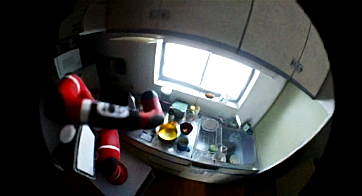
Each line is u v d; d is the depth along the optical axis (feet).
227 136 3.387
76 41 2.658
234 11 0.875
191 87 3.335
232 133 3.258
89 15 0.796
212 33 1.122
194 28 1.133
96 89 3.019
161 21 1.142
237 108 2.984
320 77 0.790
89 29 0.962
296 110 1.545
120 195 1.404
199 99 3.134
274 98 2.456
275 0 0.560
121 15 1.119
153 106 1.434
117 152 1.435
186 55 2.850
